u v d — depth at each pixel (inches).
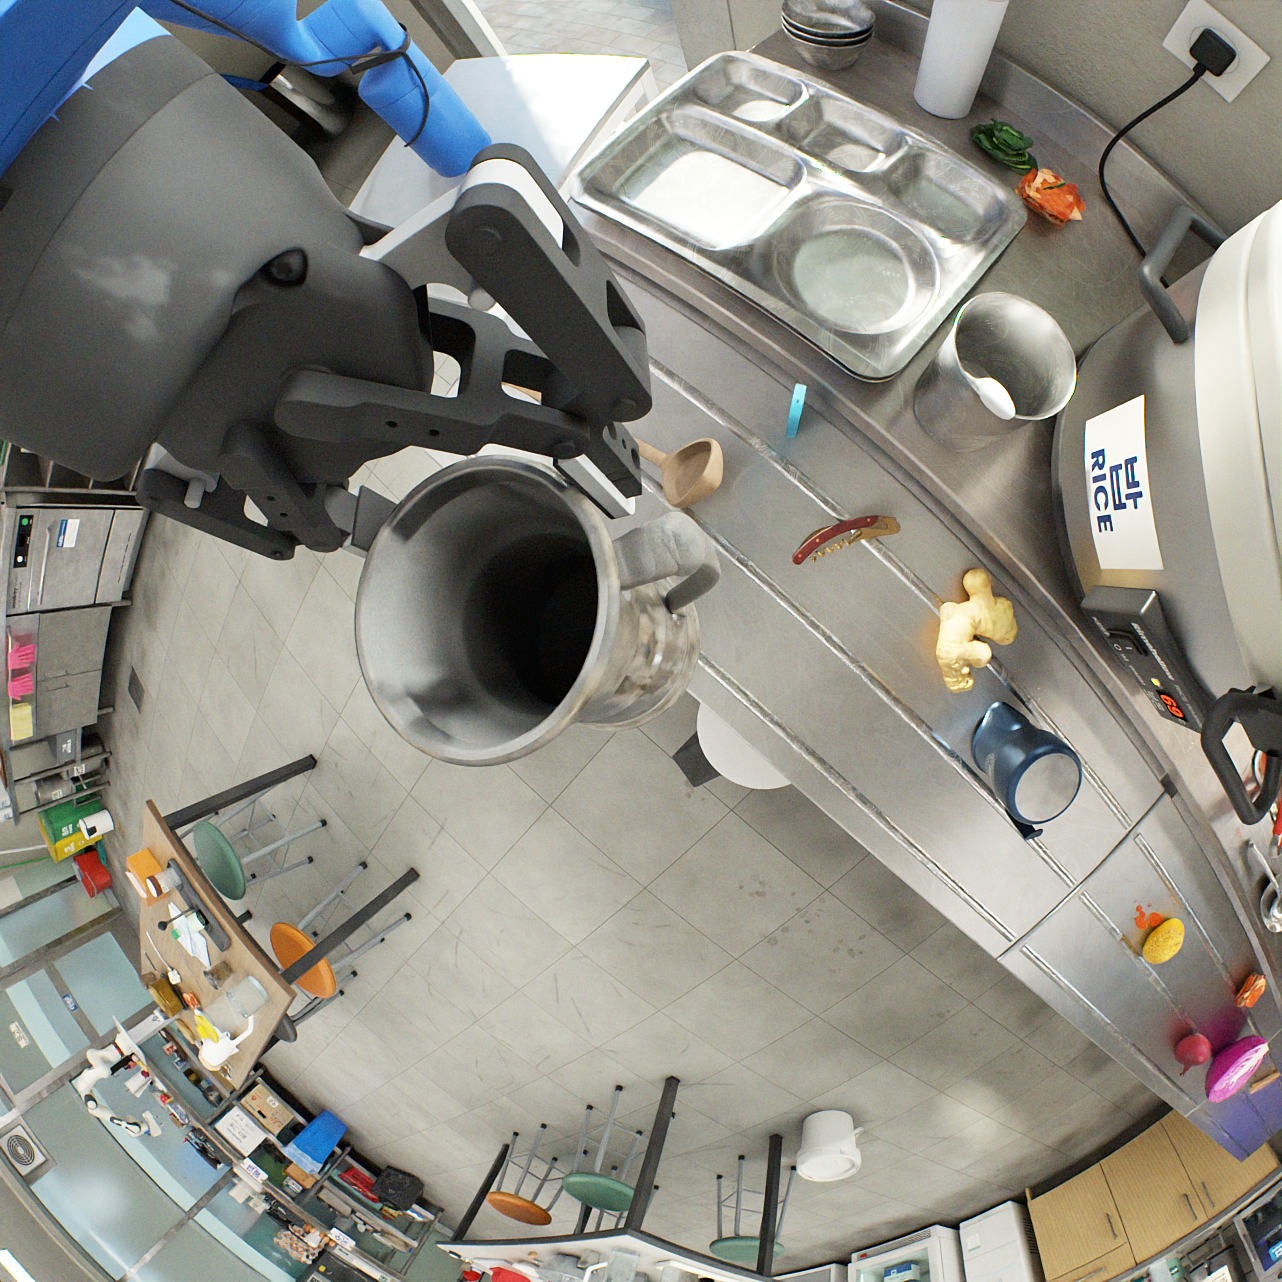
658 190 17.43
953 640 18.59
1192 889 18.07
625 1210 49.87
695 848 59.01
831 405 19.18
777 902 57.89
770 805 56.57
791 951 58.39
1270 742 7.08
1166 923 18.14
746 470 20.81
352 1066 84.63
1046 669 19.18
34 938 90.98
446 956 70.10
